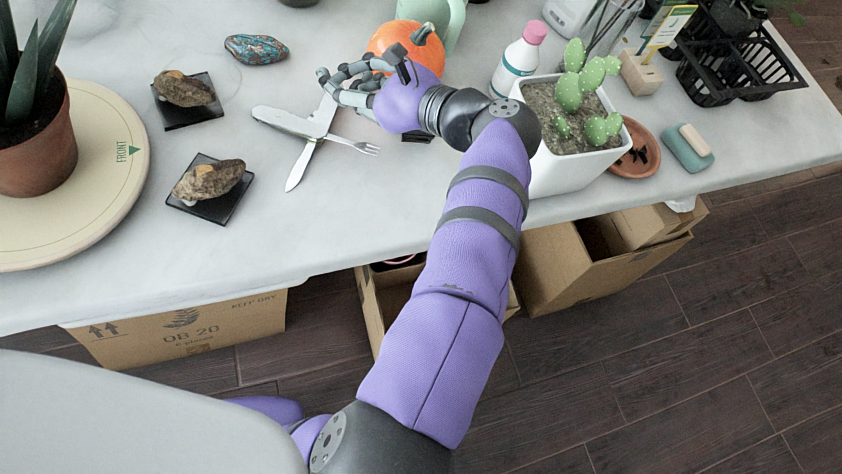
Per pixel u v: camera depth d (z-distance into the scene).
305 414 1.217
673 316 1.594
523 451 1.283
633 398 1.422
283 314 1.210
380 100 0.641
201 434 0.144
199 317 1.053
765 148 1.008
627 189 0.869
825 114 1.119
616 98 0.986
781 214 1.940
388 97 0.641
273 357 1.270
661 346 1.529
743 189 1.964
